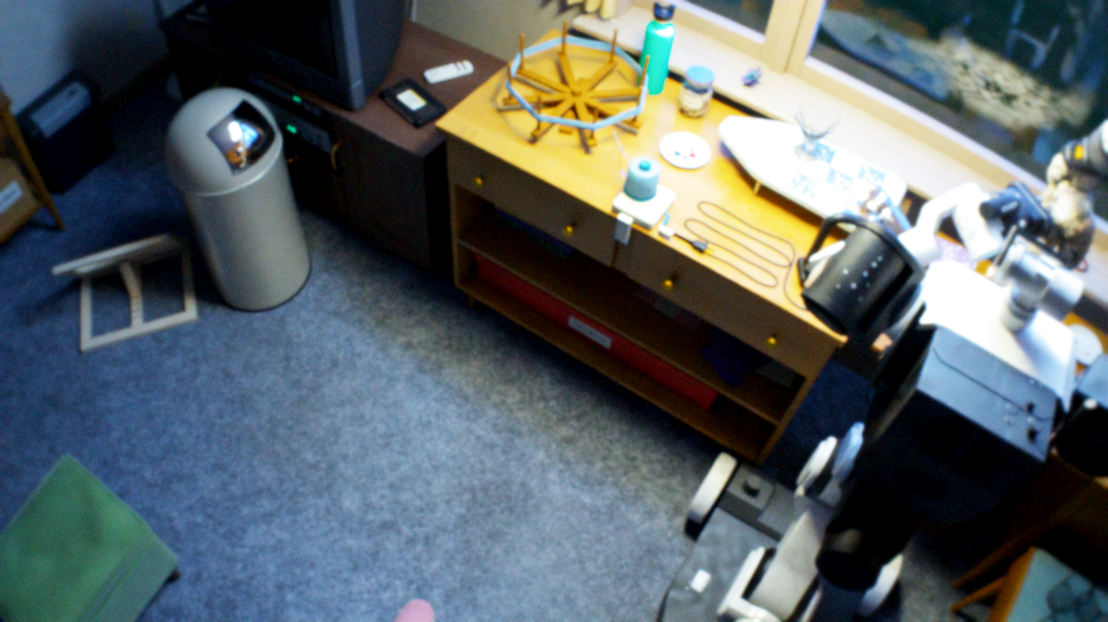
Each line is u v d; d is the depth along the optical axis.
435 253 2.509
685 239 1.756
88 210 2.758
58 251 2.637
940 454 0.960
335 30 2.001
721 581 1.946
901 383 1.056
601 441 2.347
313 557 2.088
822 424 2.416
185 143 2.002
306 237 2.725
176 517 2.114
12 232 2.466
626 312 2.184
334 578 2.059
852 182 1.802
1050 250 0.918
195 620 1.949
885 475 1.092
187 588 1.999
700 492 2.080
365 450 2.285
